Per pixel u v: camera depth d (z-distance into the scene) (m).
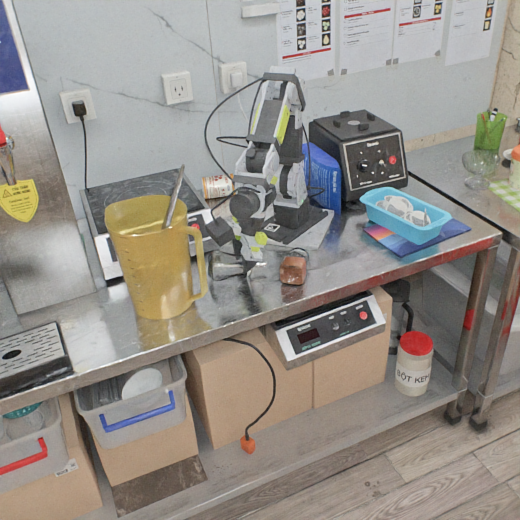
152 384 1.485
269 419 1.753
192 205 1.515
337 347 1.515
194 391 1.733
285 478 1.804
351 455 1.863
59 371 1.138
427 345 1.755
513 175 1.699
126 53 1.546
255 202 1.224
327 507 1.711
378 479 1.781
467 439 1.889
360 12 1.781
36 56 1.456
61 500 1.483
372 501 1.719
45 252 1.272
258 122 1.288
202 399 1.619
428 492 1.733
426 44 1.949
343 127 1.712
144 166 1.738
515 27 2.021
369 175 1.670
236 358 1.548
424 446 1.876
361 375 1.831
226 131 1.796
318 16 1.728
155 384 1.481
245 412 1.681
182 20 1.565
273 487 1.780
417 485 1.755
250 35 1.669
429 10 1.884
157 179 1.672
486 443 1.871
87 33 1.479
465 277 1.955
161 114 1.677
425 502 1.706
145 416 1.341
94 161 1.663
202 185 1.726
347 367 1.776
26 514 1.453
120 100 1.604
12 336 1.192
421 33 1.917
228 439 1.713
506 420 1.946
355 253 1.460
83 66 1.516
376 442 1.901
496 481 1.751
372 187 1.682
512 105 2.132
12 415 1.298
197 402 1.742
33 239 1.244
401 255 1.433
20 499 1.417
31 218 1.218
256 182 1.222
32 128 1.125
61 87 1.520
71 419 1.484
